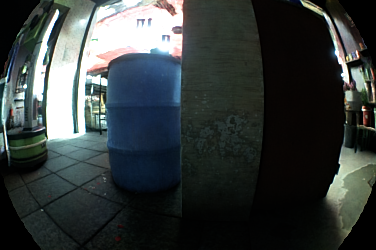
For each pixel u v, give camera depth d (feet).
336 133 1.332
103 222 1.296
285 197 1.561
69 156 3.281
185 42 1.397
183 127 1.485
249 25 1.252
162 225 1.437
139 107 1.938
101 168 2.876
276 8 1.327
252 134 1.368
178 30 9.602
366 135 2.340
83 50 6.475
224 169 1.449
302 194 1.505
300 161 1.491
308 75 1.371
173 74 2.173
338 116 1.303
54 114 5.255
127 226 1.332
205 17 1.328
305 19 1.238
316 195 1.452
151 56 1.907
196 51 1.388
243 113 1.366
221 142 1.431
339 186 1.468
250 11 1.223
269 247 0.936
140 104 1.930
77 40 5.846
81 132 7.107
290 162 1.521
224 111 1.398
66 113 6.089
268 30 1.412
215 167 1.464
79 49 6.227
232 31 1.297
